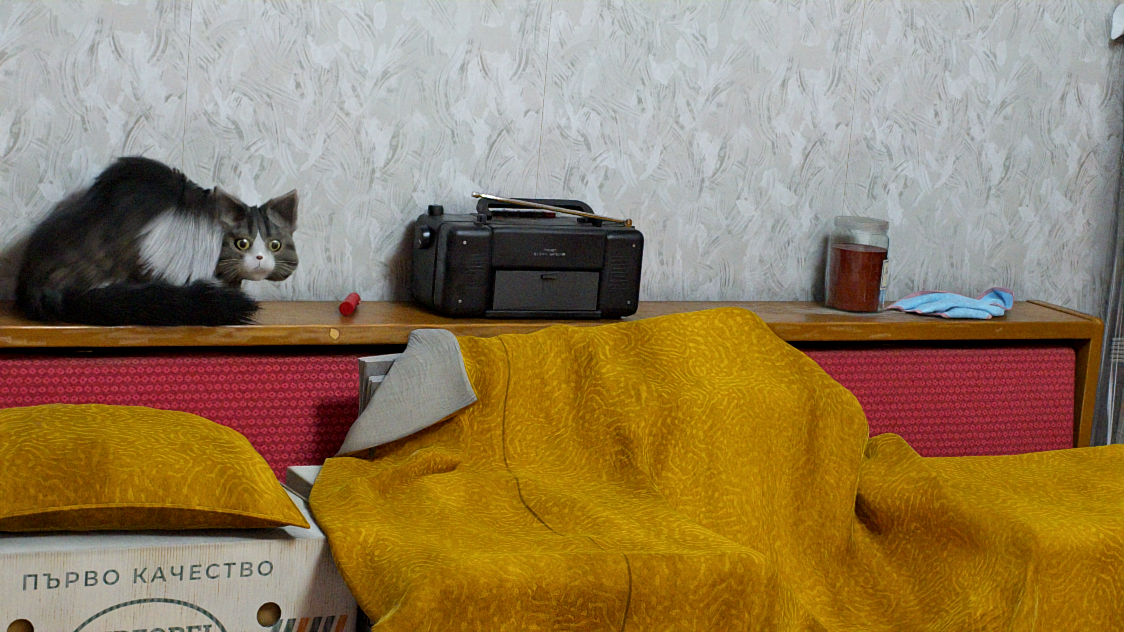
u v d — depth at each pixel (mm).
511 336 3190
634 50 3503
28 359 3010
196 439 2740
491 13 3388
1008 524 3024
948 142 3791
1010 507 3140
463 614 2610
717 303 3611
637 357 3203
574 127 3483
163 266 3077
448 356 3097
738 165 3621
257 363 3147
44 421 2738
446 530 2777
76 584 2593
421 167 3384
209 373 3116
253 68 3243
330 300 3359
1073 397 3781
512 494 3020
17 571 2559
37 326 2984
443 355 3098
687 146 3575
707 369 3233
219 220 3107
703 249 3621
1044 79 3853
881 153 3736
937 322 3618
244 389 3139
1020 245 3895
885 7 3688
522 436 3144
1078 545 3001
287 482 3033
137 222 3049
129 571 2619
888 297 3794
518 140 3445
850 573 3204
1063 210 3921
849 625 3112
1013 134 3846
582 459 3108
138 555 2621
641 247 3380
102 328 3022
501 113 3425
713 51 3564
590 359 3180
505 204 3346
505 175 3446
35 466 2623
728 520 3098
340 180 3332
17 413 2774
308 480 2975
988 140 3826
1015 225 3882
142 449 2680
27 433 2692
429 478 3017
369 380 3080
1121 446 3523
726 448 3137
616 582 2679
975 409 3681
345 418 3203
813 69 3650
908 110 3744
